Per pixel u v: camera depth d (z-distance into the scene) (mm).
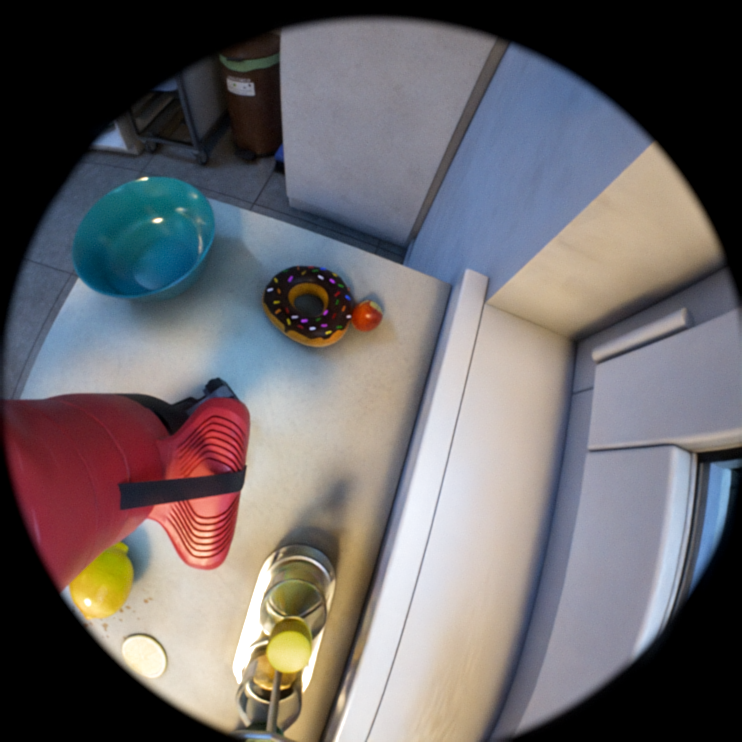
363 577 337
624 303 233
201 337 362
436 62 723
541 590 237
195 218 359
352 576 336
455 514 245
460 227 518
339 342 390
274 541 330
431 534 238
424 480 246
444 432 258
